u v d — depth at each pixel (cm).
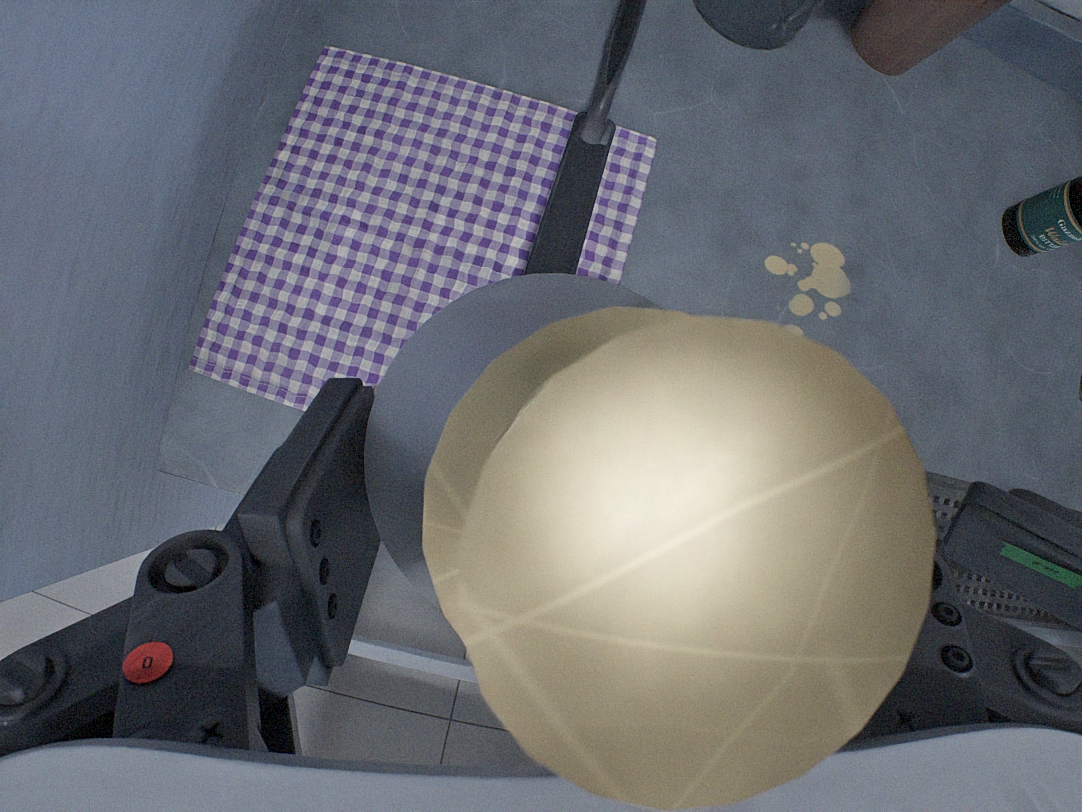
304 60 34.8
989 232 38.4
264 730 6.2
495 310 6.9
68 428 29.2
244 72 37.7
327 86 34.8
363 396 9.2
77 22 21.5
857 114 37.8
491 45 35.8
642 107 36.5
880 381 37.1
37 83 20.6
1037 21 34.5
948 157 38.4
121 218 29.7
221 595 5.4
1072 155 39.7
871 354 37.1
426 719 119.2
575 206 33.6
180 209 35.6
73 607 113.5
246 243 34.1
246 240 34.1
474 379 5.3
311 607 7.1
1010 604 37.2
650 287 36.1
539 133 35.7
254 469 33.8
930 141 38.3
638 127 36.4
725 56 37.1
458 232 35.2
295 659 6.6
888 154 37.9
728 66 37.1
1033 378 38.3
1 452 24.0
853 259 37.3
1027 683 5.0
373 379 34.5
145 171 30.6
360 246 34.7
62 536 29.9
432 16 35.6
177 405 33.5
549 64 36.1
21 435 25.3
